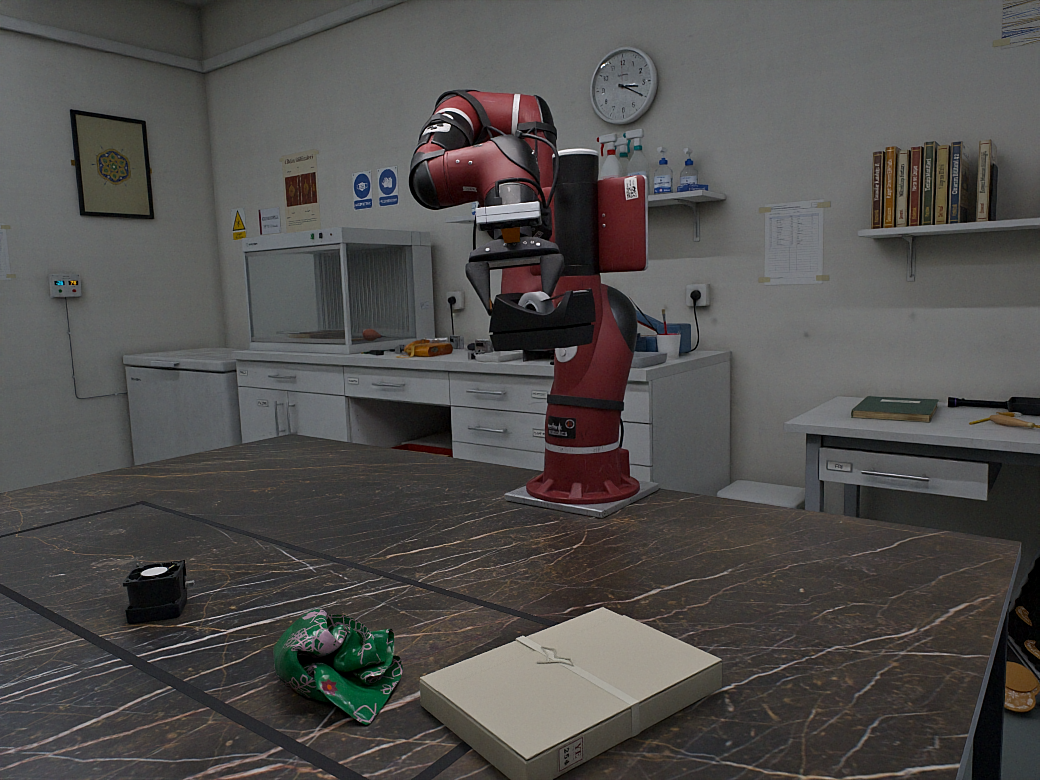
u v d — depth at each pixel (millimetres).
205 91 4843
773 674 745
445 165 1175
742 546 1107
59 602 982
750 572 1008
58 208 4189
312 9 4153
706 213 2933
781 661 770
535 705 650
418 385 3017
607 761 618
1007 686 2028
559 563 1063
